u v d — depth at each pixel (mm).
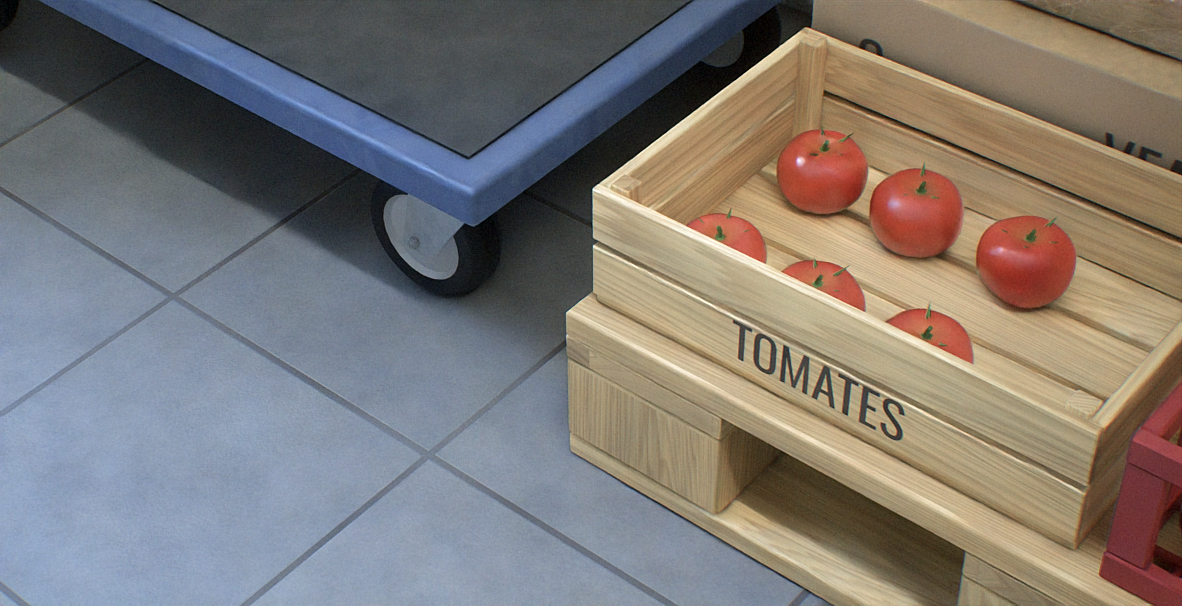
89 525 1467
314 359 1597
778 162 1457
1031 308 1368
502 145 1483
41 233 1749
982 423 1196
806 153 1439
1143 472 1121
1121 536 1159
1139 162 1332
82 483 1502
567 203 1738
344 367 1587
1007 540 1214
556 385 1556
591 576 1399
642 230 1330
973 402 1193
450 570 1411
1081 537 1203
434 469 1491
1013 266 1339
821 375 1277
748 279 1280
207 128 1861
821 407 1294
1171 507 1210
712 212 1476
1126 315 1357
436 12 1630
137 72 1944
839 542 1381
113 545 1450
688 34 1592
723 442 1362
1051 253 1337
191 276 1690
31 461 1524
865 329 1226
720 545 1414
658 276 1347
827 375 1273
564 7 1624
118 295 1675
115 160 1830
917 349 1203
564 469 1483
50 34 2009
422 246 1607
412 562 1419
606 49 1571
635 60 1562
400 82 1552
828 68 1481
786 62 1466
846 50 1460
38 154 1845
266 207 1760
